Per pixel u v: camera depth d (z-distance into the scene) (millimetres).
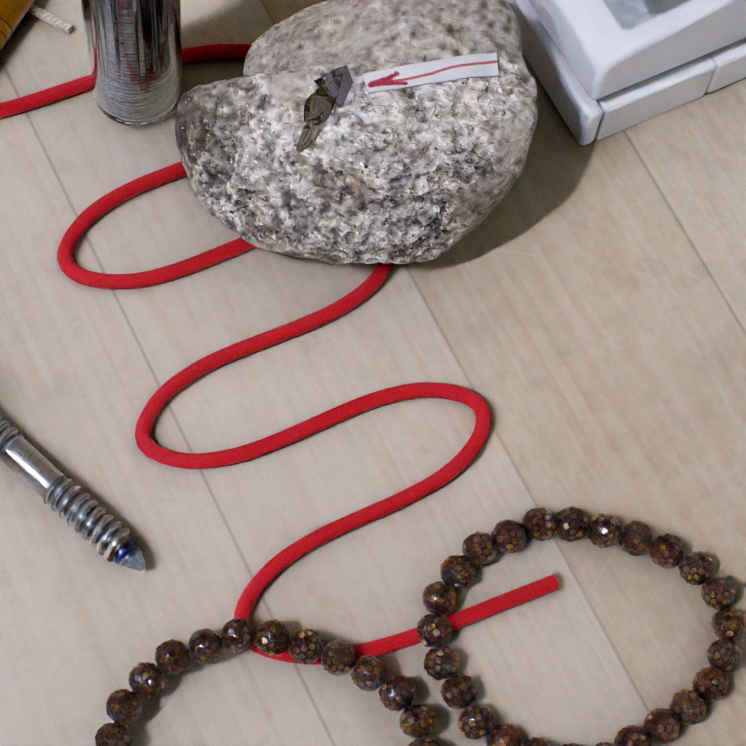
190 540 458
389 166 453
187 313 479
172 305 479
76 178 490
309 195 455
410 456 469
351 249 464
